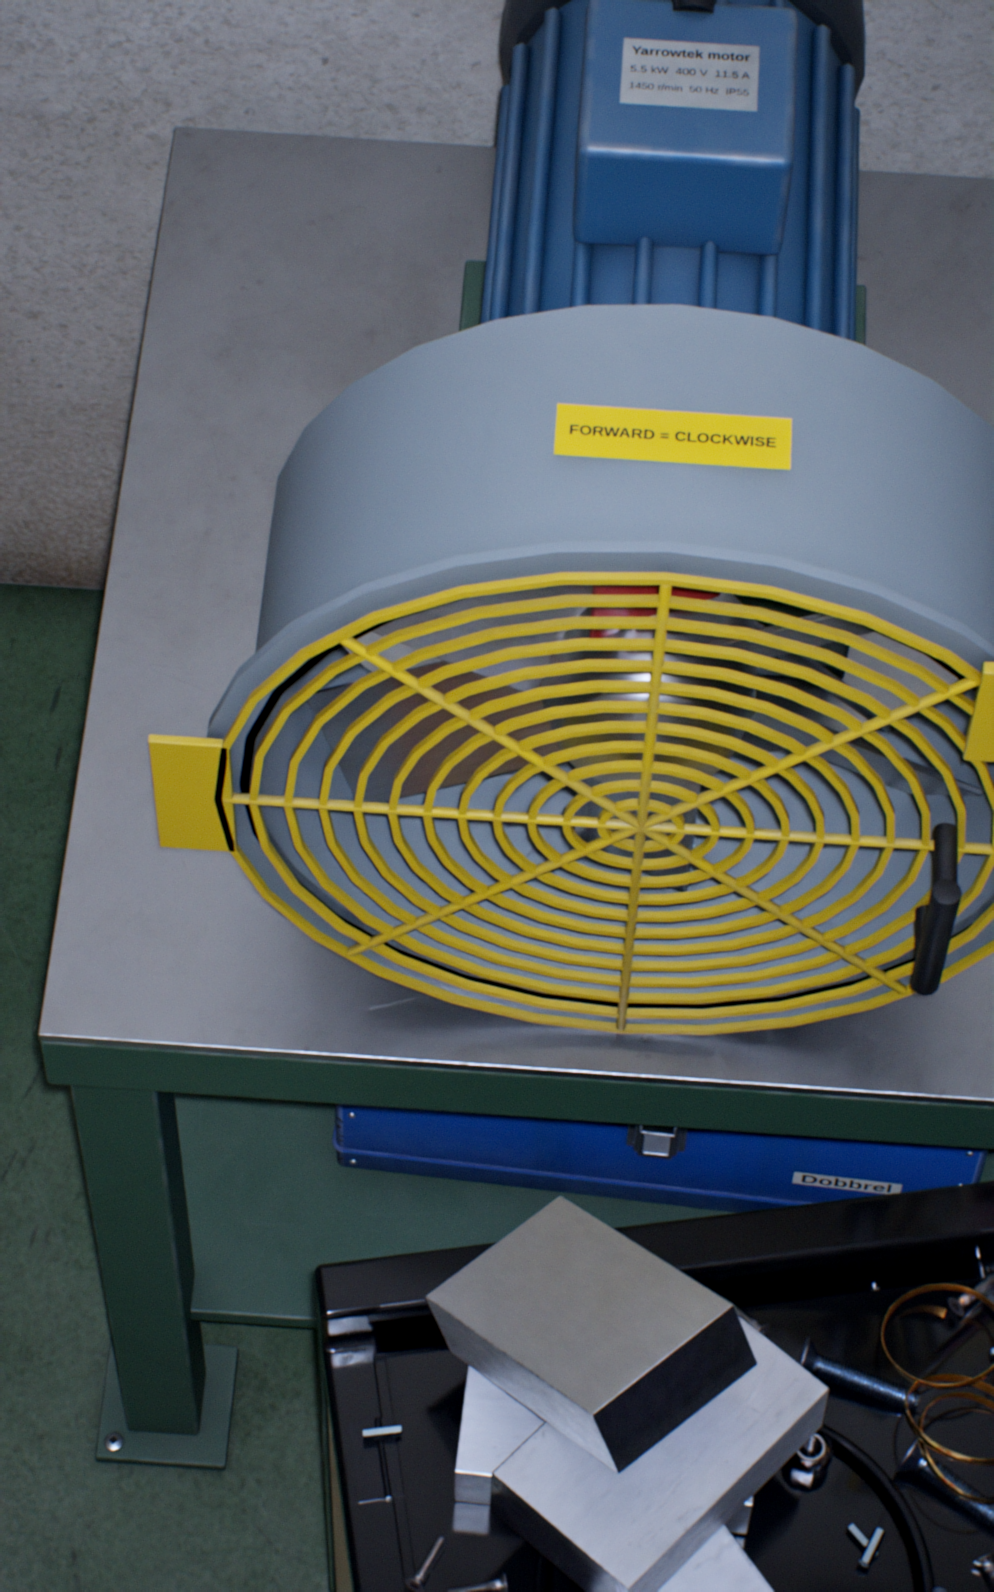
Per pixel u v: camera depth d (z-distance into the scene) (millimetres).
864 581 1680
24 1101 2682
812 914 2017
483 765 1811
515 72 2065
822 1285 2007
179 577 2197
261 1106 2487
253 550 2209
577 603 1684
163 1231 2259
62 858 2792
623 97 1884
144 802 2113
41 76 2430
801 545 1703
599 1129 2371
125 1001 2044
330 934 1976
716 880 2053
